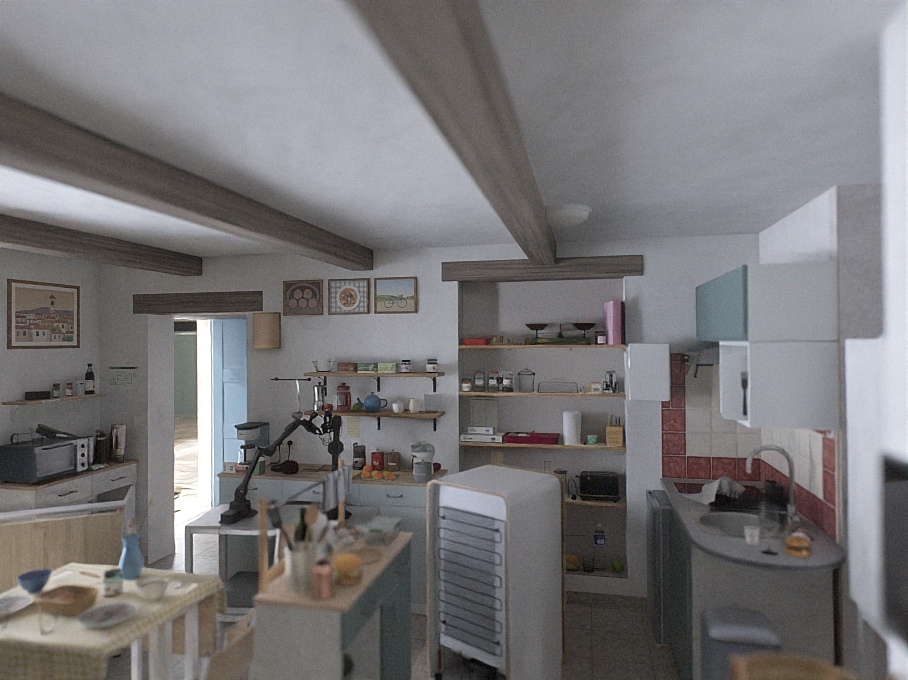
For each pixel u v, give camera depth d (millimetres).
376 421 4487
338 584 2245
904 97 1243
